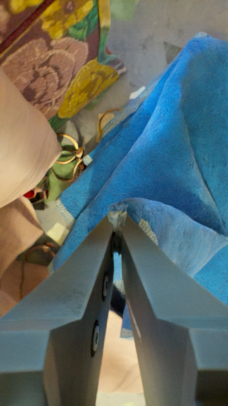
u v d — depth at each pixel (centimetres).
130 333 18.3
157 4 20.3
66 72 15.5
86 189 20.2
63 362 6.0
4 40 11.6
